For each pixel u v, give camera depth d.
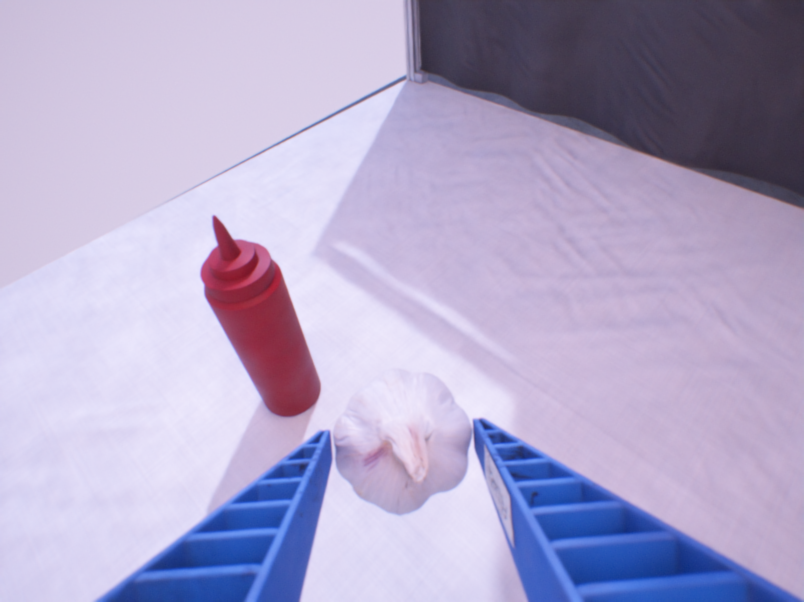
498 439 0.154
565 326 0.472
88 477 0.395
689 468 0.370
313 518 0.130
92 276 0.568
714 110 0.585
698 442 0.383
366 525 0.356
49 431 0.427
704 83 0.574
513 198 0.620
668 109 0.619
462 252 0.556
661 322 0.468
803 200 0.666
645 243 0.547
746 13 0.508
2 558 0.355
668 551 0.089
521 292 0.507
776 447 0.376
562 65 0.707
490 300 0.502
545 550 0.087
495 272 0.530
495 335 0.470
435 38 0.850
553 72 0.718
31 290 0.558
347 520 0.360
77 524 0.369
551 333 0.468
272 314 0.326
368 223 0.604
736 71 0.547
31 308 0.537
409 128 0.764
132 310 0.525
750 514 0.344
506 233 0.574
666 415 0.401
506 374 0.439
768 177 0.607
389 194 0.644
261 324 0.325
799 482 0.357
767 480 0.359
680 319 0.469
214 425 0.421
